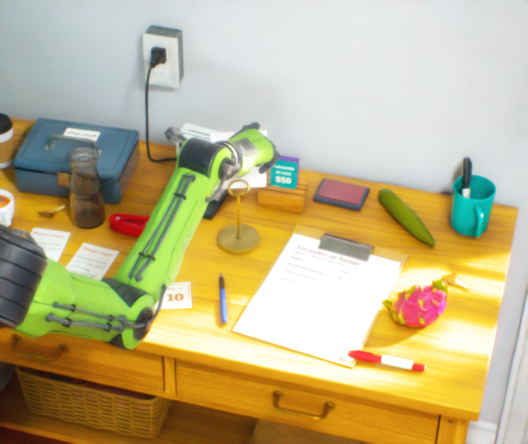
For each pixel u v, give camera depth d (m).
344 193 2.499
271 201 2.471
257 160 2.077
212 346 2.190
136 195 2.508
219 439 2.805
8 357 2.373
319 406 2.219
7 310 1.508
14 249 1.509
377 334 2.217
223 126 2.592
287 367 2.154
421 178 2.538
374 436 2.230
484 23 2.278
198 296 2.286
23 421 2.838
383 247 2.396
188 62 2.514
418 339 2.209
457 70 2.356
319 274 2.328
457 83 2.374
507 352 2.774
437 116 2.433
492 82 2.351
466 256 2.379
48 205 2.481
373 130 2.495
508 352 2.773
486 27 2.282
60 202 2.489
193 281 2.317
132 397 2.712
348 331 2.214
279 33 2.412
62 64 2.605
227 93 2.536
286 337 2.201
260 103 2.529
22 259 1.513
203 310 2.258
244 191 2.329
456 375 2.144
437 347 2.194
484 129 2.422
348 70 2.422
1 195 2.429
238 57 2.473
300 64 2.444
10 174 2.556
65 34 2.554
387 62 2.387
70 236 2.410
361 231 2.432
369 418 2.203
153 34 2.452
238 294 2.292
